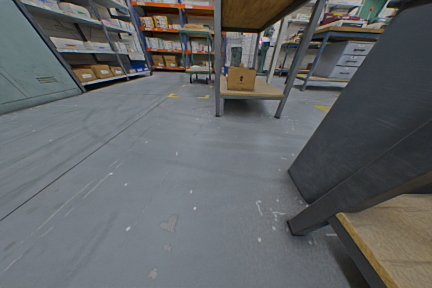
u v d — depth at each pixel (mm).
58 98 1217
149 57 3418
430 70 178
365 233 185
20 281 262
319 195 381
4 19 908
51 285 260
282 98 932
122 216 375
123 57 2523
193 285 267
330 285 275
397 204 226
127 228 349
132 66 2335
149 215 380
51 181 464
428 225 198
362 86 264
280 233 354
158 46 3149
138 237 333
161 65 3441
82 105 1120
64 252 303
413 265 158
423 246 175
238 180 502
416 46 191
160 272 281
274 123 967
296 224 330
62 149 615
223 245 326
